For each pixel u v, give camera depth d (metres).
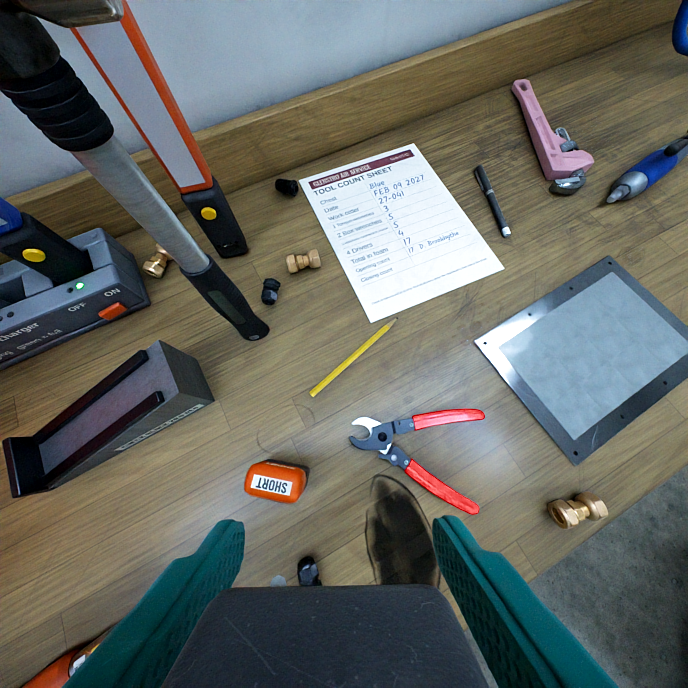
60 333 0.350
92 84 0.292
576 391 0.342
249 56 0.333
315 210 0.436
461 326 0.375
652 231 0.425
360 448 0.311
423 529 0.298
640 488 0.311
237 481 0.314
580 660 0.058
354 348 0.365
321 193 0.447
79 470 0.302
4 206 0.254
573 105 0.517
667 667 0.954
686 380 0.350
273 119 0.386
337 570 0.287
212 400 0.336
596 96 0.525
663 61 0.559
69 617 0.275
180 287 0.394
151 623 0.069
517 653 0.063
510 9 0.437
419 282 0.394
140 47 0.191
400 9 0.366
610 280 0.392
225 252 0.390
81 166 0.346
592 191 0.450
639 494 0.309
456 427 0.333
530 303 0.386
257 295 0.390
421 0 0.369
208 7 0.285
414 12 0.377
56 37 0.256
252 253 0.413
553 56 0.531
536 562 0.289
